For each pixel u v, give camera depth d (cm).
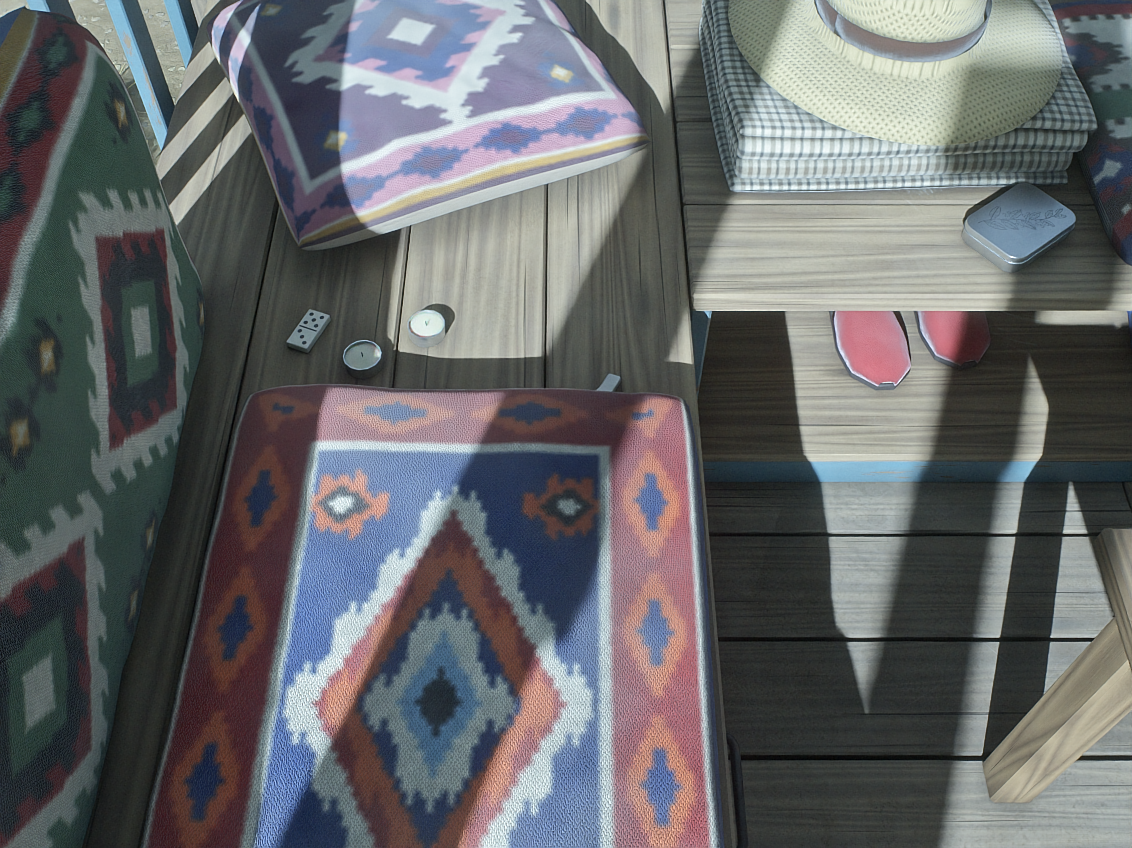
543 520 94.2
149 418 92.9
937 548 145.6
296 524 93.8
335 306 116.8
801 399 150.5
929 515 148.4
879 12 117.3
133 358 89.5
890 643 137.9
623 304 117.1
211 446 106.6
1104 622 139.6
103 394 83.7
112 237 85.9
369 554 92.1
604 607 89.1
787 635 138.6
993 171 125.2
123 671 93.5
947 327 152.8
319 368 112.1
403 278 119.5
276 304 116.9
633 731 83.3
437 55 122.5
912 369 153.5
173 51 205.4
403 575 90.6
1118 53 130.7
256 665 86.2
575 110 121.1
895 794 127.3
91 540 81.9
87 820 82.6
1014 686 134.7
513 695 85.3
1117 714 104.6
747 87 122.9
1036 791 123.0
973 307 119.3
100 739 84.0
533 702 85.0
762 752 130.0
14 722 70.6
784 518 148.1
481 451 97.7
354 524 94.1
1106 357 154.8
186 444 106.7
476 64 121.8
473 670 85.8
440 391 103.1
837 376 152.8
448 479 95.8
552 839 78.8
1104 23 133.7
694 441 101.7
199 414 108.7
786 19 126.4
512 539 92.6
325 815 79.7
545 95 120.8
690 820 79.8
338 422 99.4
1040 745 113.0
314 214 114.7
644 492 95.4
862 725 131.9
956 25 117.4
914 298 118.1
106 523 84.3
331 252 121.3
